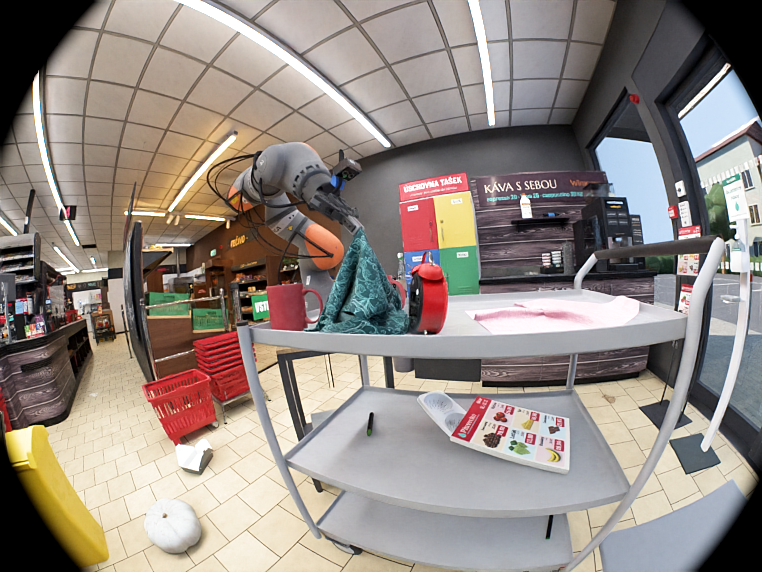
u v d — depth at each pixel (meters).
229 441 1.104
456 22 0.951
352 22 0.962
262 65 1.212
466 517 0.478
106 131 0.789
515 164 2.572
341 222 0.412
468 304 0.623
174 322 1.463
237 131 2.075
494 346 0.247
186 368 1.516
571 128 2.095
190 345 1.589
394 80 1.749
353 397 0.774
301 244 0.882
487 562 0.295
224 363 1.413
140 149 1.451
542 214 1.836
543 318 0.355
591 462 0.287
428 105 2.196
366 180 3.523
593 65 0.924
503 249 2.043
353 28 1.029
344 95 1.921
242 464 0.922
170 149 1.803
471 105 2.140
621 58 0.535
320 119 2.298
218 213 4.704
